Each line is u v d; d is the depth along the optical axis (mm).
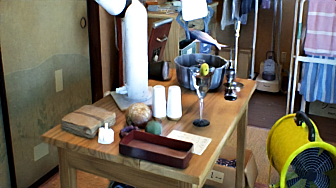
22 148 2170
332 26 2797
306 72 3309
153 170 1042
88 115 1250
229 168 2058
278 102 3741
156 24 2618
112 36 2958
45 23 2245
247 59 4019
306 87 3319
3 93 1995
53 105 2389
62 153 1235
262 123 3259
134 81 1460
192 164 1044
